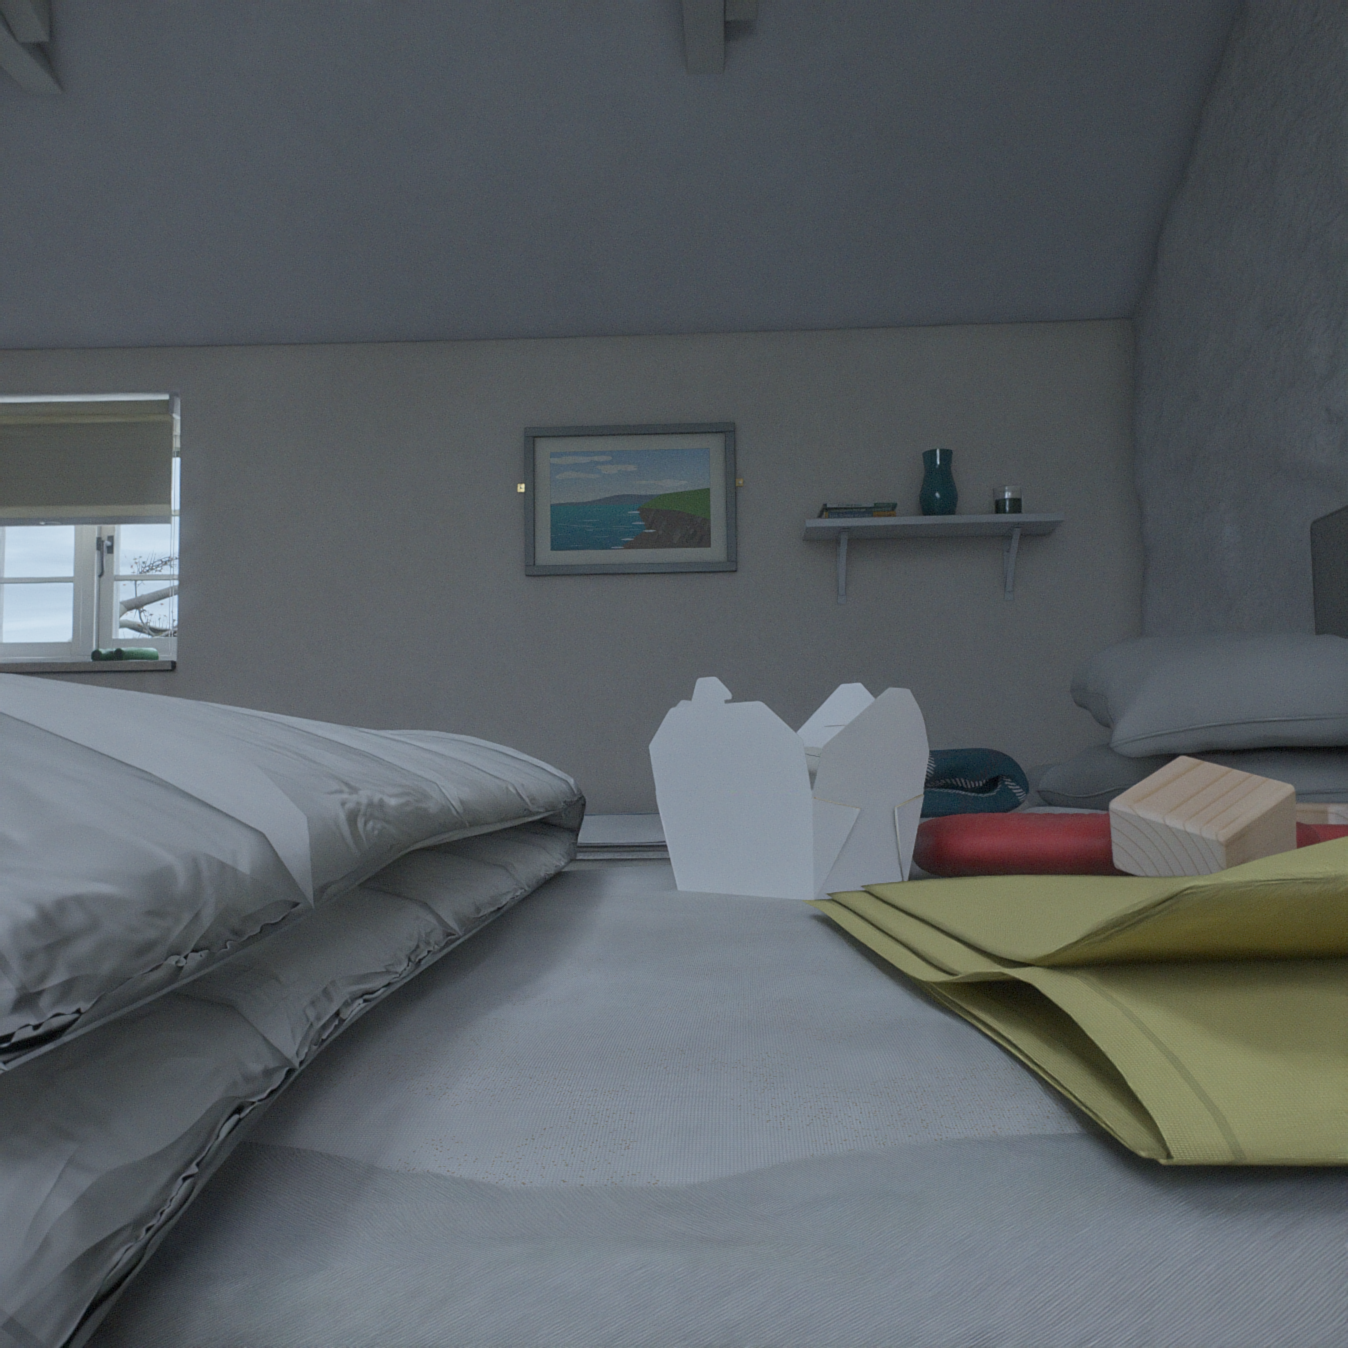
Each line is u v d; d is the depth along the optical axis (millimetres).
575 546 3675
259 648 3703
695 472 3675
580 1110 268
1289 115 2643
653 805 3609
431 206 3355
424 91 3075
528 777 725
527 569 3661
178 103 3116
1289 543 2659
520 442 3715
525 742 3642
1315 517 2555
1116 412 3635
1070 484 3625
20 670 3717
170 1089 211
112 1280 172
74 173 3292
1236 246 2904
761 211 3355
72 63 3035
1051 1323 183
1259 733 1647
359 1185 237
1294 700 1628
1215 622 3061
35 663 3717
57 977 170
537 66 3015
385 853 315
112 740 269
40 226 3436
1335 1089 220
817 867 725
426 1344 182
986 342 3670
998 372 3661
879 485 3652
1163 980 267
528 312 3661
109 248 3493
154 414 3844
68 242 3479
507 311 3659
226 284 3592
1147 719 1648
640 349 3720
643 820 2153
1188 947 263
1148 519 3509
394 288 3593
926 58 2989
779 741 729
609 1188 236
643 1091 278
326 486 3733
